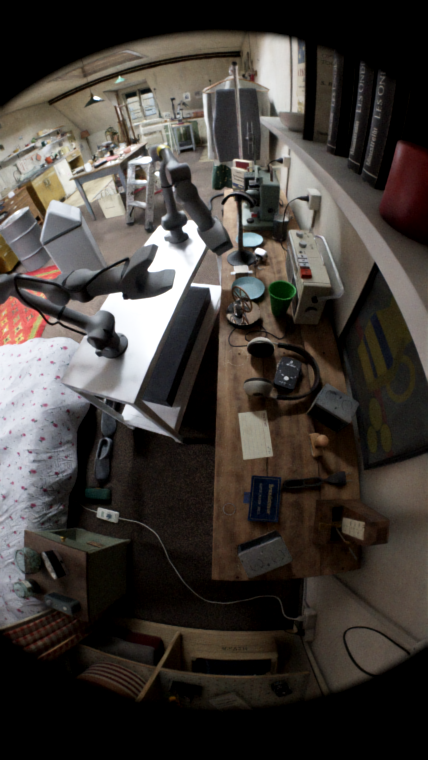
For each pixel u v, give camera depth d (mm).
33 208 2812
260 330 753
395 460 382
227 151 1235
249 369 701
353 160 174
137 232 2417
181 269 964
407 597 235
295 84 562
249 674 528
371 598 344
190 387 1259
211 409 1409
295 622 789
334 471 550
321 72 146
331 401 540
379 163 138
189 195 625
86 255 1779
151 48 1262
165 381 1155
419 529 282
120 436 1370
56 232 1469
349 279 613
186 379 1264
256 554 404
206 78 2702
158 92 3019
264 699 340
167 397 1117
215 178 1560
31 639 340
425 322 94
